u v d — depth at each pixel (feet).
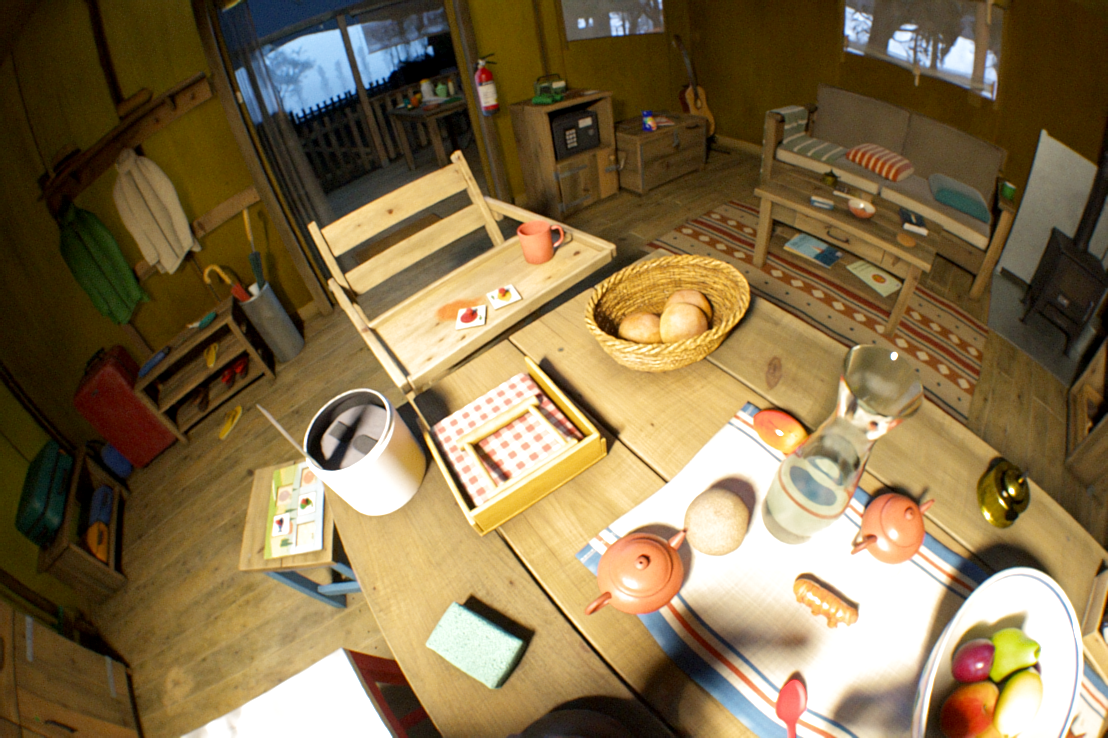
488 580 1.398
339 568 2.703
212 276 5.718
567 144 7.794
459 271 2.945
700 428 1.757
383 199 3.315
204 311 5.865
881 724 0.705
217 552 3.901
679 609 1.224
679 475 1.608
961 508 1.163
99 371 3.857
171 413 5.516
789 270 6.441
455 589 1.379
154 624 2.935
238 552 3.921
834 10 6.063
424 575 1.427
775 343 2.044
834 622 1.020
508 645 1.132
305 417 5.552
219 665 2.745
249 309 5.719
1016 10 2.357
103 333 4.340
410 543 1.533
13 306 2.443
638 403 1.908
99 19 1.722
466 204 10.228
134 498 4.553
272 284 6.656
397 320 2.699
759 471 1.553
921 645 0.854
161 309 5.170
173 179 4.387
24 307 2.688
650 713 0.978
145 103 3.044
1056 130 3.110
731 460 1.613
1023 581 0.670
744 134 10.594
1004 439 3.365
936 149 5.712
